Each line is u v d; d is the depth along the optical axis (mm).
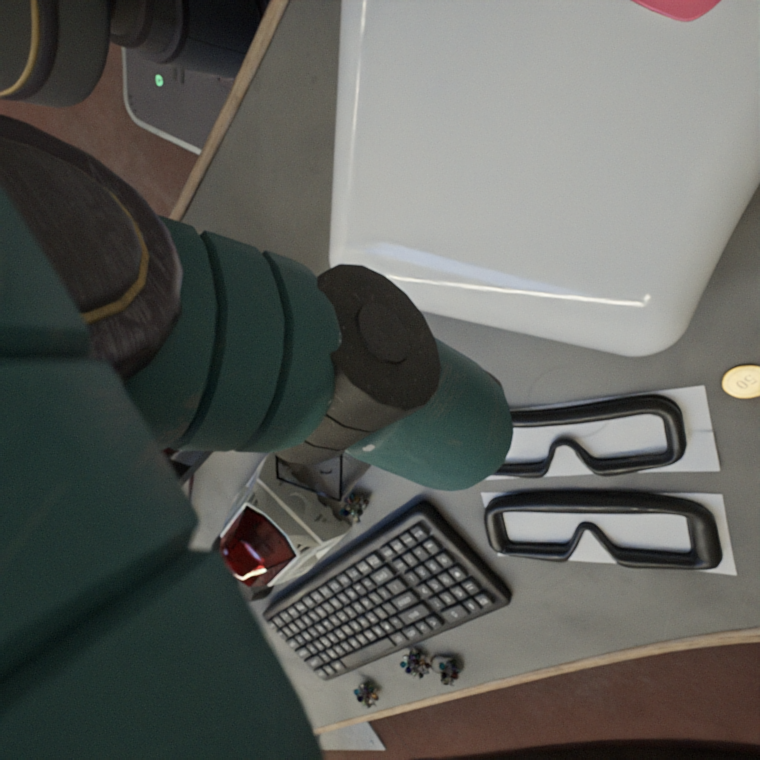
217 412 72
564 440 423
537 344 410
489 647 566
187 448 80
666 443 392
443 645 600
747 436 369
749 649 1394
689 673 1500
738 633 431
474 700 1971
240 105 451
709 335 355
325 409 84
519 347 418
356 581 598
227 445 80
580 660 516
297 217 467
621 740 1709
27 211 53
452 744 2137
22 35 649
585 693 1704
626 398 392
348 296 90
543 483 457
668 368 374
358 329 87
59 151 63
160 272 64
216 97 1167
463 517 513
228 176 485
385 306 96
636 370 384
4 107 1892
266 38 418
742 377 354
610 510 423
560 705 1775
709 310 349
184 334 66
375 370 86
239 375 71
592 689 1684
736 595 418
